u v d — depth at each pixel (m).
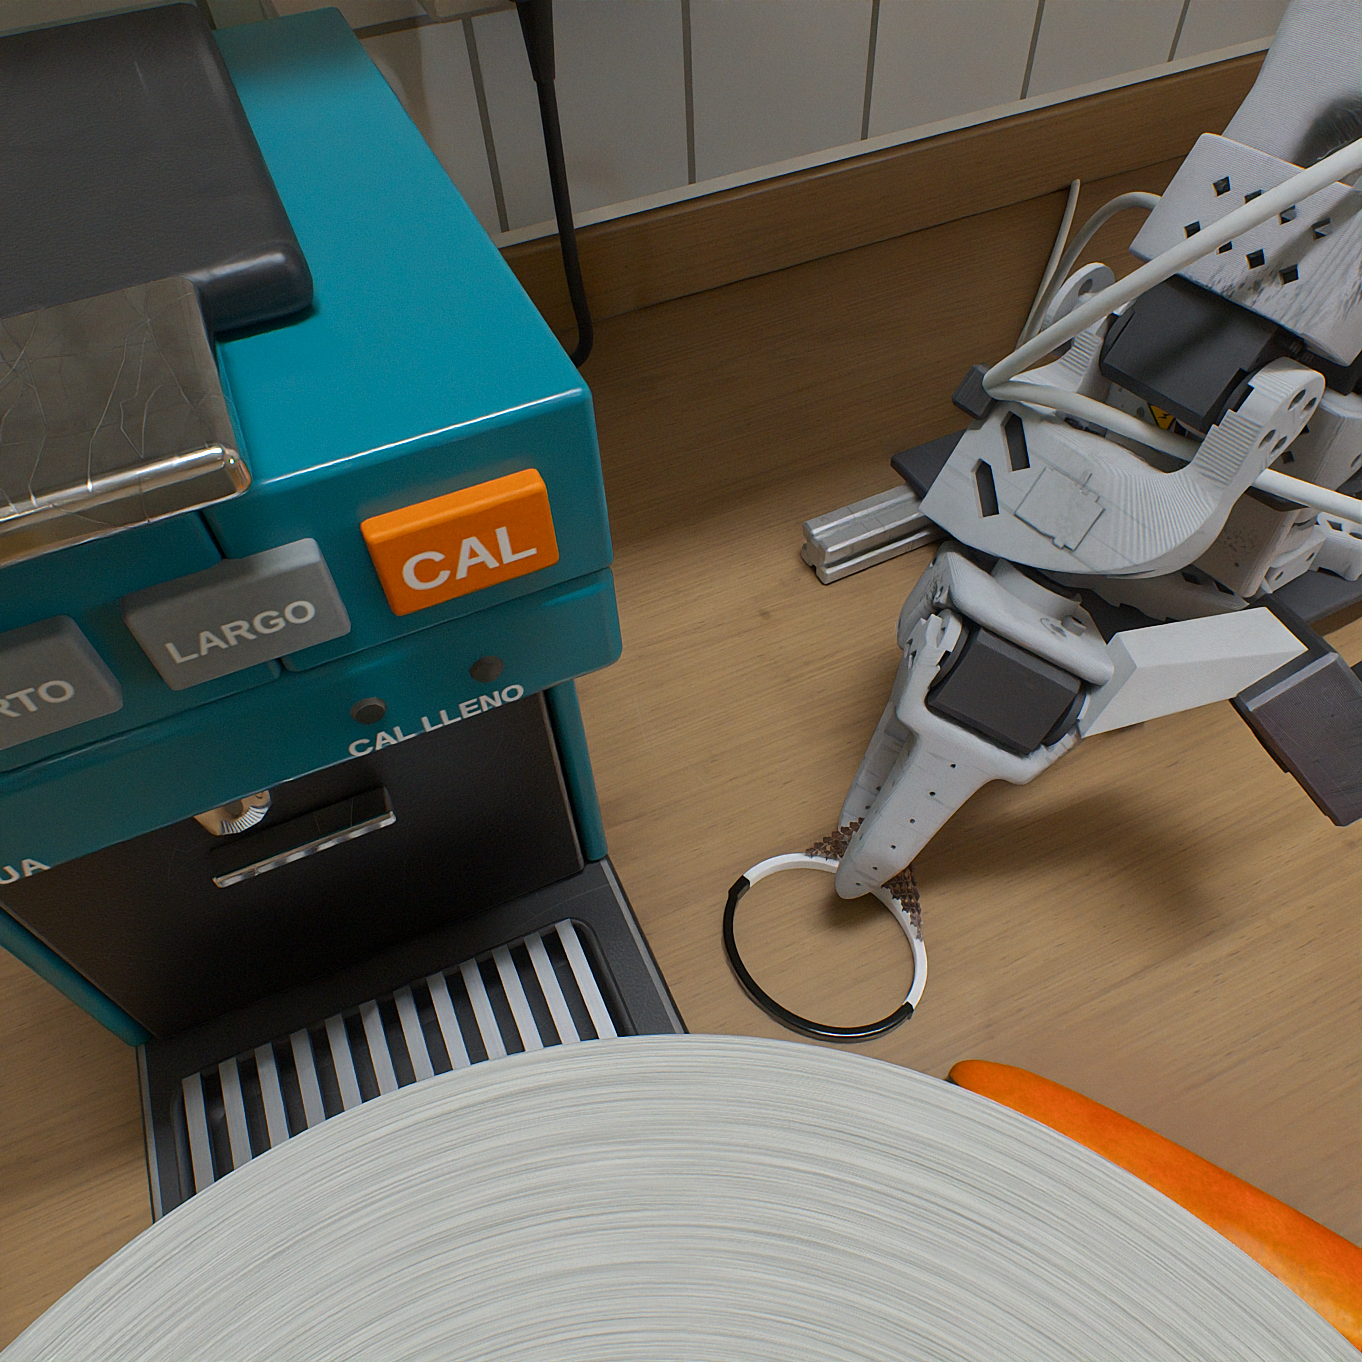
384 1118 0.074
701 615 0.416
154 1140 0.285
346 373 0.147
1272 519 0.311
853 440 0.482
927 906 0.332
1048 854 0.342
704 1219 0.069
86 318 0.135
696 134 0.512
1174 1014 0.306
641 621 0.416
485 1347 0.065
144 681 0.146
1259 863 0.336
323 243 0.171
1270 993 0.309
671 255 0.543
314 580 0.141
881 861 0.289
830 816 0.355
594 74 0.472
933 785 0.276
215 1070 0.279
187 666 0.142
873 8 0.503
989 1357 0.063
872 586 0.422
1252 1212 0.244
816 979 0.318
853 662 0.397
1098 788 0.357
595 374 0.524
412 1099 0.075
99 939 0.256
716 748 0.375
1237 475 0.239
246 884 0.265
